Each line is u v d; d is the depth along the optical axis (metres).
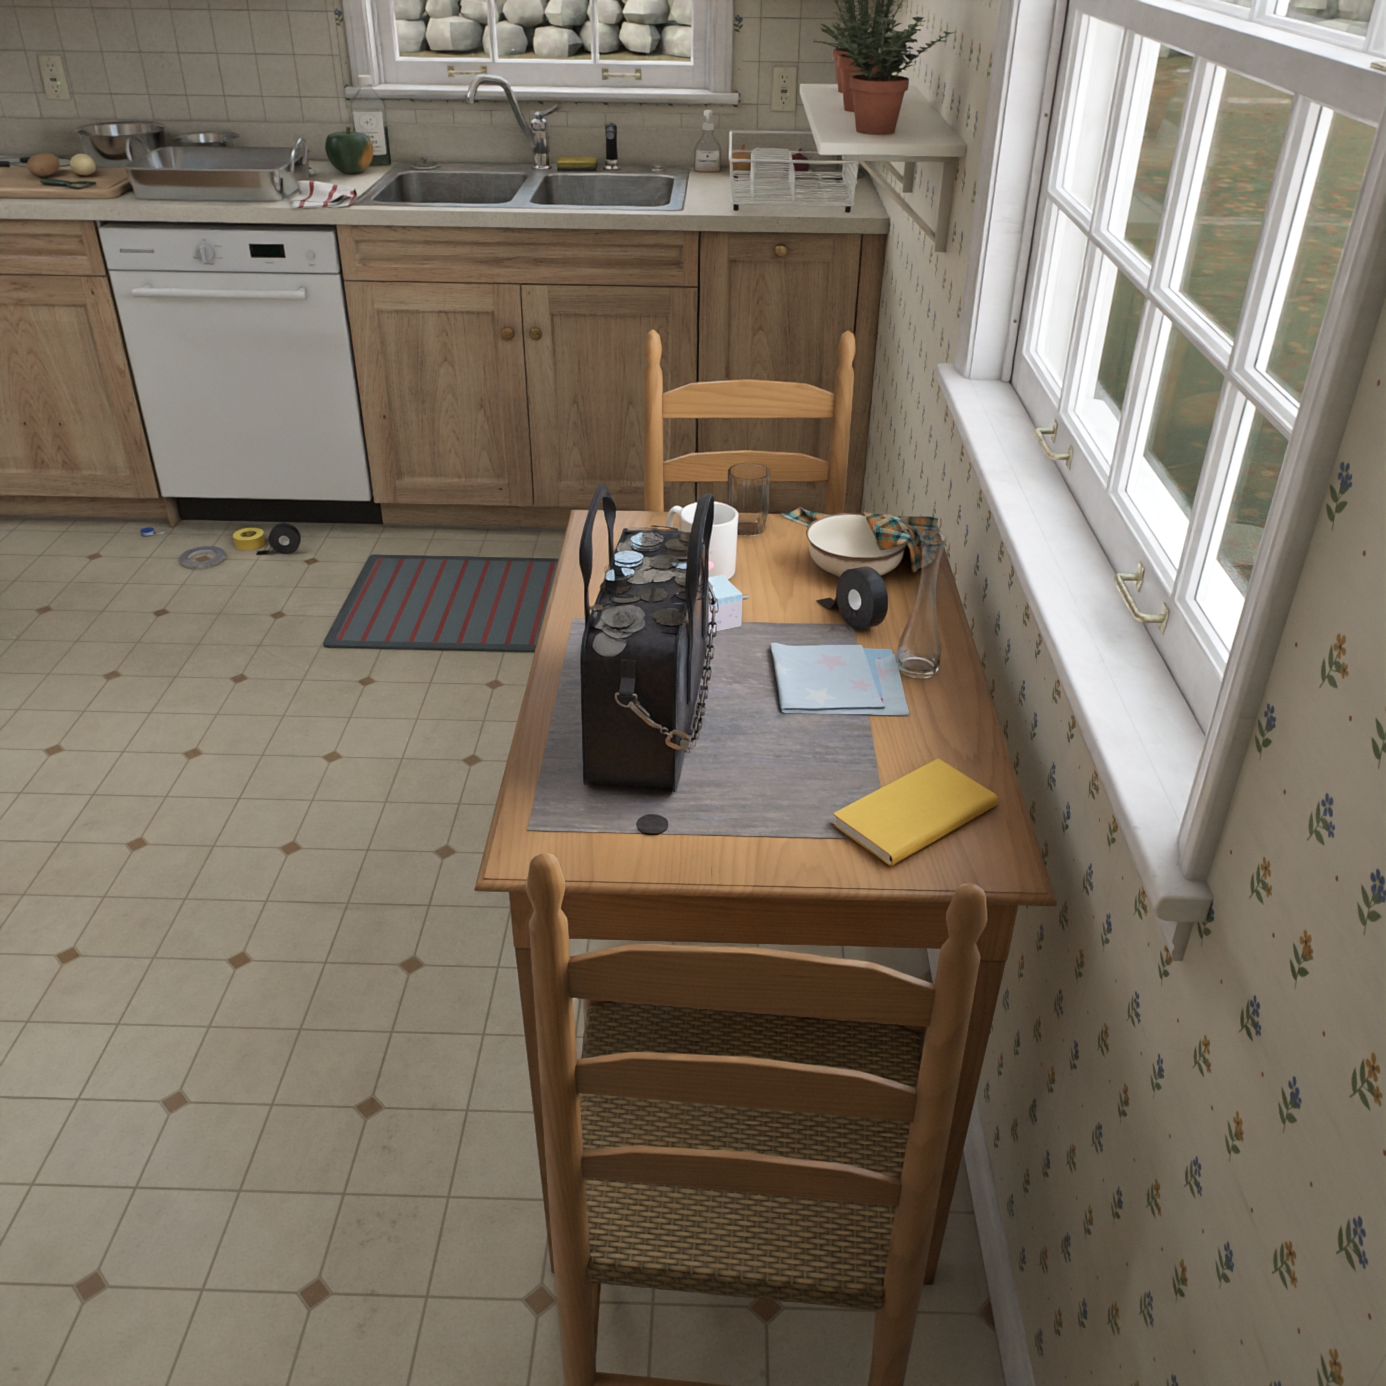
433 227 3.163
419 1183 1.841
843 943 1.378
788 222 3.106
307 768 2.692
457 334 3.310
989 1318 1.678
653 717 1.349
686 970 1.025
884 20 2.187
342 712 2.873
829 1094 1.090
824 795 1.424
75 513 3.693
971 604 1.999
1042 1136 1.507
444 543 3.604
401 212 3.118
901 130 2.236
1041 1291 1.496
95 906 2.326
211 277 3.234
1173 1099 1.089
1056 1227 1.439
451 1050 2.050
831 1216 1.301
